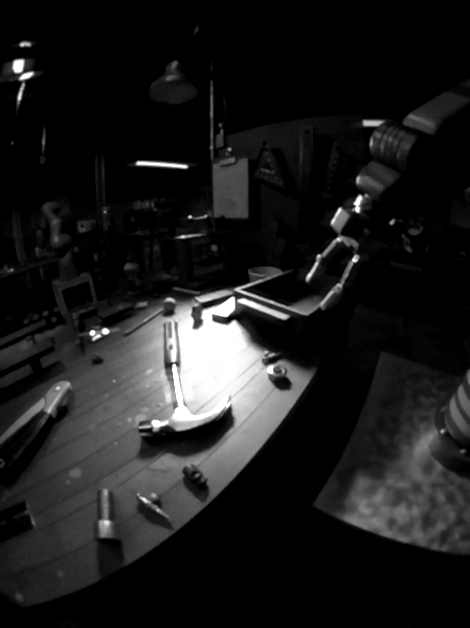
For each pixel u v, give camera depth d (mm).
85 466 176
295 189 740
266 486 768
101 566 61
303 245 727
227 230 927
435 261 1755
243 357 415
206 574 344
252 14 495
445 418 266
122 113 1730
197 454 222
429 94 765
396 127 117
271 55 960
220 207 957
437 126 90
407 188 140
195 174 4510
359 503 217
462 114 68
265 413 285
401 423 354
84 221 2010
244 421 274
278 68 931
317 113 1978
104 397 298
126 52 716
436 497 154
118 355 412
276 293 663
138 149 2382
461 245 1763
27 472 128
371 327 2107
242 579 324
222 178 892
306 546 363
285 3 361
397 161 130
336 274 751
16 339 351
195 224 5046
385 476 250
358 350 1750
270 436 249
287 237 836
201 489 177
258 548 466
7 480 98
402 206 156
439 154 106
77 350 415
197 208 4834
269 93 1077
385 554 277
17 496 88
